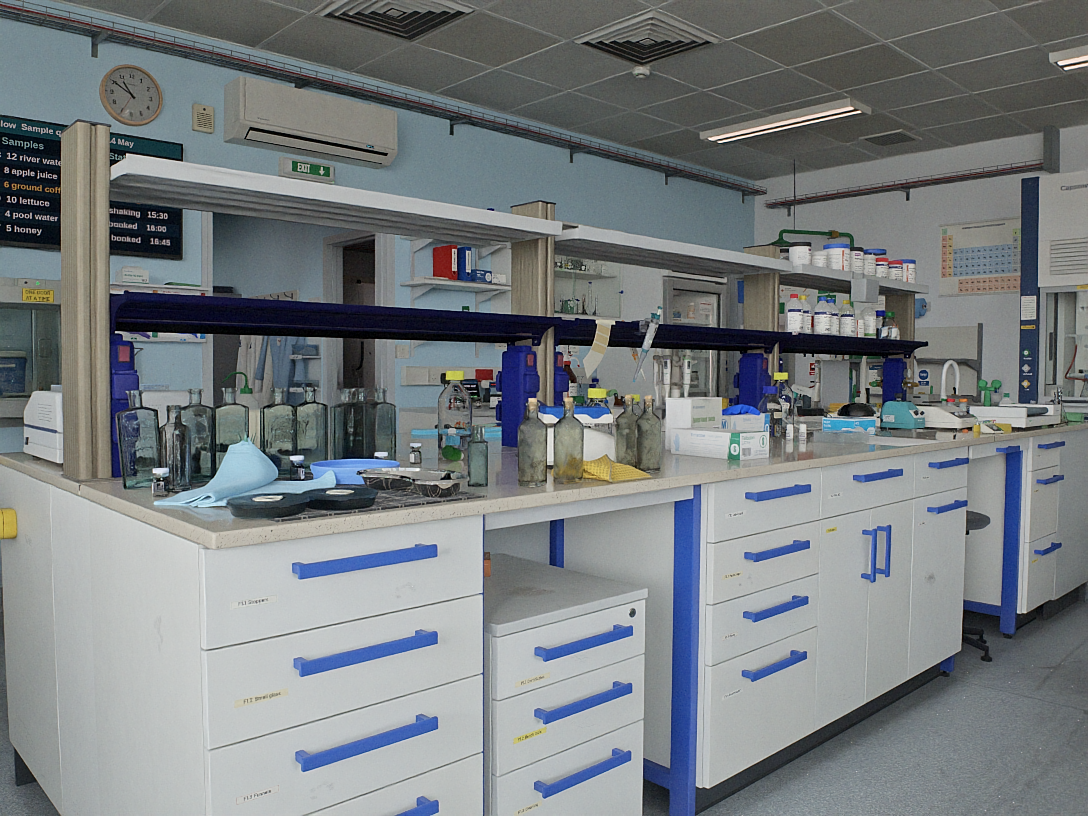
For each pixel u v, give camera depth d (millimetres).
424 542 1510
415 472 1711
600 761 1857
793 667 2350
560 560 2443
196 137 4559
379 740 1411
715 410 2644
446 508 1491
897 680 2795
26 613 2105
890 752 2559
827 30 4447
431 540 1520
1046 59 4763
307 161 4960
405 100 5282
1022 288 5557
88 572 1688
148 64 4373
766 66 5006
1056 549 3759
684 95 5561
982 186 6552
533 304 2617
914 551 2844
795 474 2321
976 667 3301
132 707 1510
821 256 3608
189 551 1284
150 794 1457
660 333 2915
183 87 4500
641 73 5025
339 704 1405
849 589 2549
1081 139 6032
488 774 1679
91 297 1767
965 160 6639
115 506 1540
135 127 4344
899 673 2803
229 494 1495
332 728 1397
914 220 6953
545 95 5587
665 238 7196
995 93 5385
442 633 1542
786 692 2331
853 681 2589
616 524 2308
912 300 4313
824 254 3611
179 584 1319
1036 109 5686
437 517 1478
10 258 3982
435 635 1482
